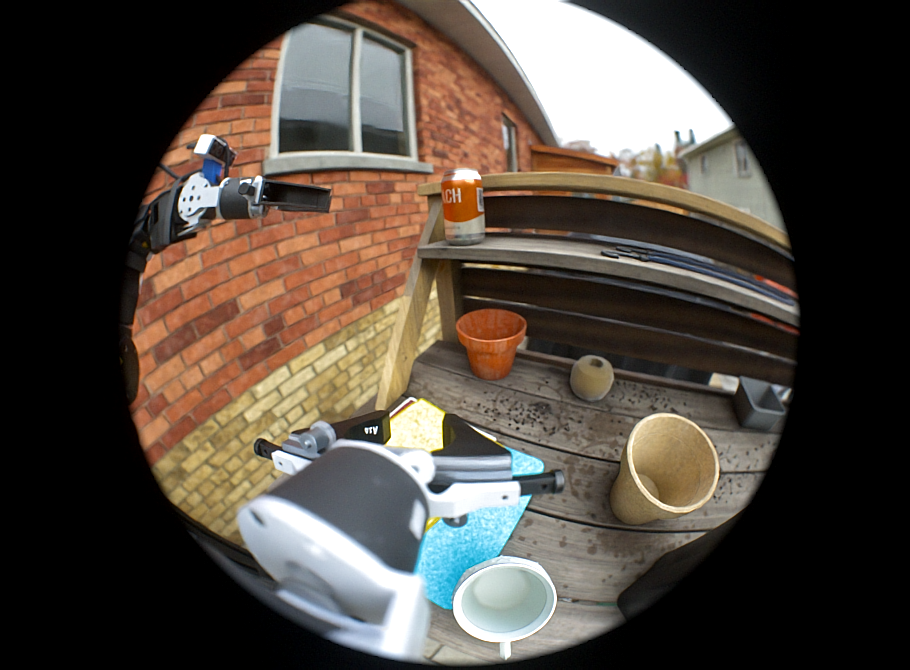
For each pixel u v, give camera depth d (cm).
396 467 7.5
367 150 189.0
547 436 31.3
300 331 92.7
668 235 27.5
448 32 97.0
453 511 7.6
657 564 8.7
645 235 30.1
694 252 25.5
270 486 22.1
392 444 31.3
